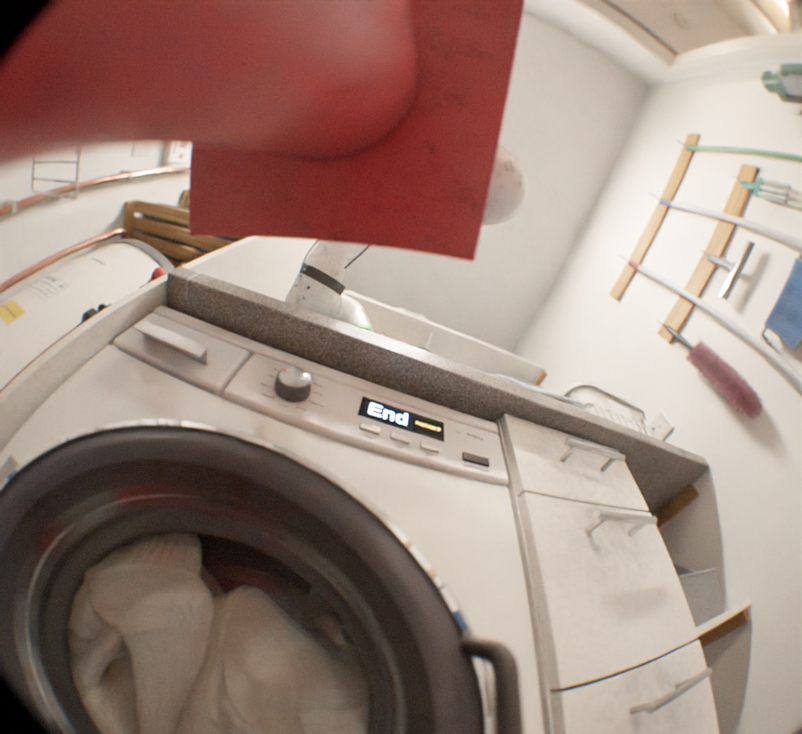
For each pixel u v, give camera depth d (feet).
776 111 1.206
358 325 2.466
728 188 2.276
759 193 1.728
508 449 1.513
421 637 0.588
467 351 5.470
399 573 0.709
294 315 1.447
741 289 2.131
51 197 1.104
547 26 3.437
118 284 1.468
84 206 1.582
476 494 1.235
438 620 0.630
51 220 1.221
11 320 0.672
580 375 4.623
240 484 0.759
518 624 0.800
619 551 1.117
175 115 0.165
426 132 0.712
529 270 6.266
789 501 1.173
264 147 0.433
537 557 0.994
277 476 0.801
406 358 1.551
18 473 0.316
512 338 7.109
